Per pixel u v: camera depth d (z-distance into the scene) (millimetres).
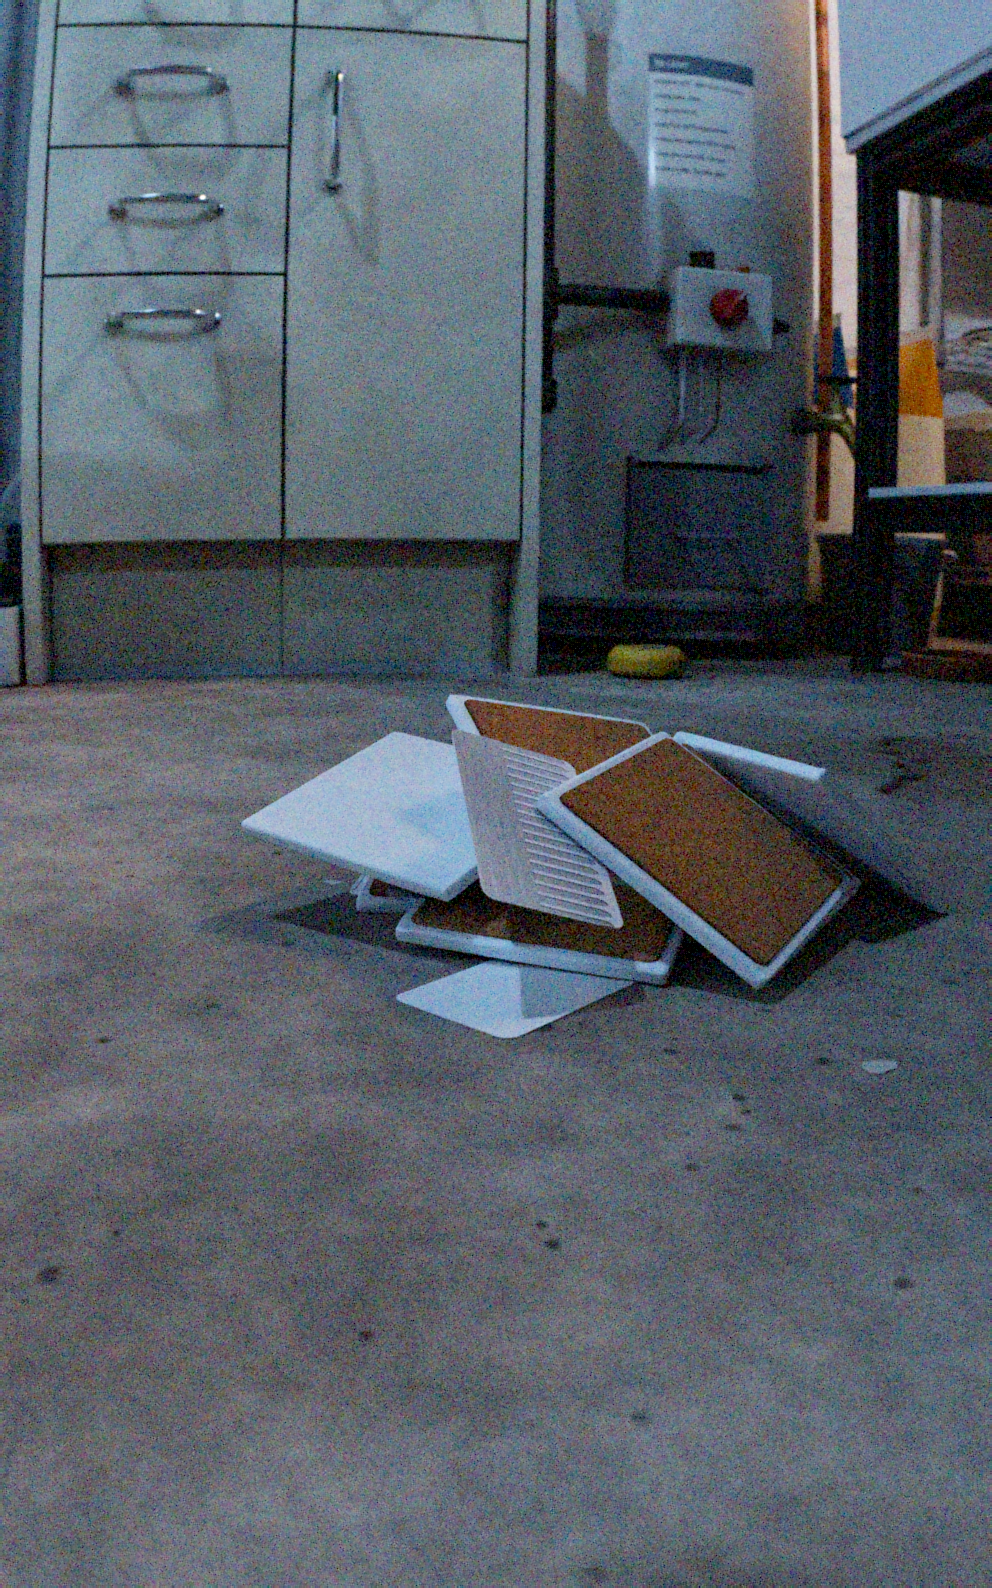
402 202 1195
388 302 1214
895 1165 276
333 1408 191
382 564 1334
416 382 1238
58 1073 319
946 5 1102
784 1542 159
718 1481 173
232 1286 226
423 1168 277
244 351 1195
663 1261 238
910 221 2187
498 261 1228
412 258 1209
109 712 1025
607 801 422
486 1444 183
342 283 1201
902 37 1200
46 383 1160
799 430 1564
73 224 1130
